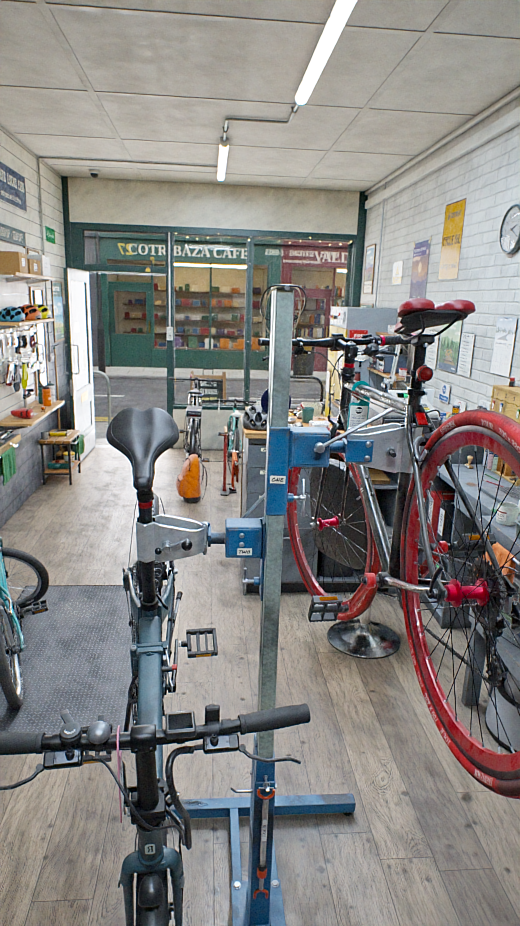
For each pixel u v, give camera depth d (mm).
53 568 4247
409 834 2208
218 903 1932
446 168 4770
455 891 1999
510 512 2584
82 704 2842
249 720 1065
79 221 6949
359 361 6028
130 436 1435
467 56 3191
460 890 2003
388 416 3721
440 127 4472
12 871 2015
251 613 3728
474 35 2937
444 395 4729
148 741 1019
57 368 6722
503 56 3176
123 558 4447
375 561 1889
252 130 4720
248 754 1041
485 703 2955
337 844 2157
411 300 1269
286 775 2464
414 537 1428
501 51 3115
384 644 3393
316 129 4633
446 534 3606
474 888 2011
